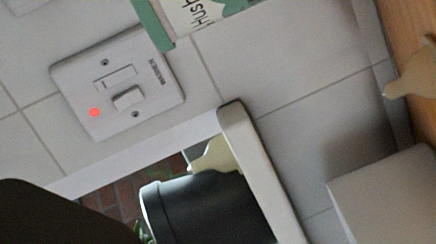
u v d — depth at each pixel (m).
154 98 0.747
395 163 0.793
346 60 0.785
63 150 0.769
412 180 0.774
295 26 0.749
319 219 0.906
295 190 0.871
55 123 0.749
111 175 0.806
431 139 0.789
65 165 0.780
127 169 0.806
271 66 0.769
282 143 0.828
